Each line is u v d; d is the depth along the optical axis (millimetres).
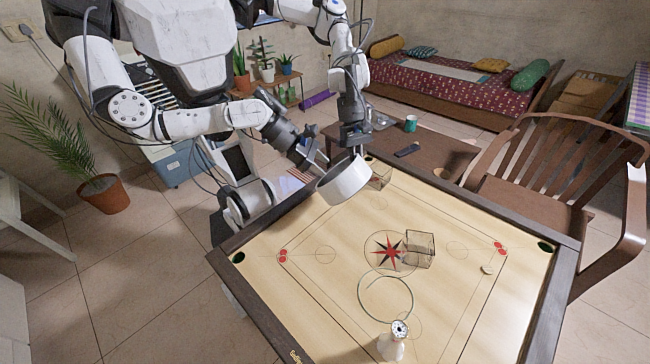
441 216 878
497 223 848
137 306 1330
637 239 810
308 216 899
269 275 737
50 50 1480
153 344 1195
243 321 1257
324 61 3109
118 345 1197
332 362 574
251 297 672
